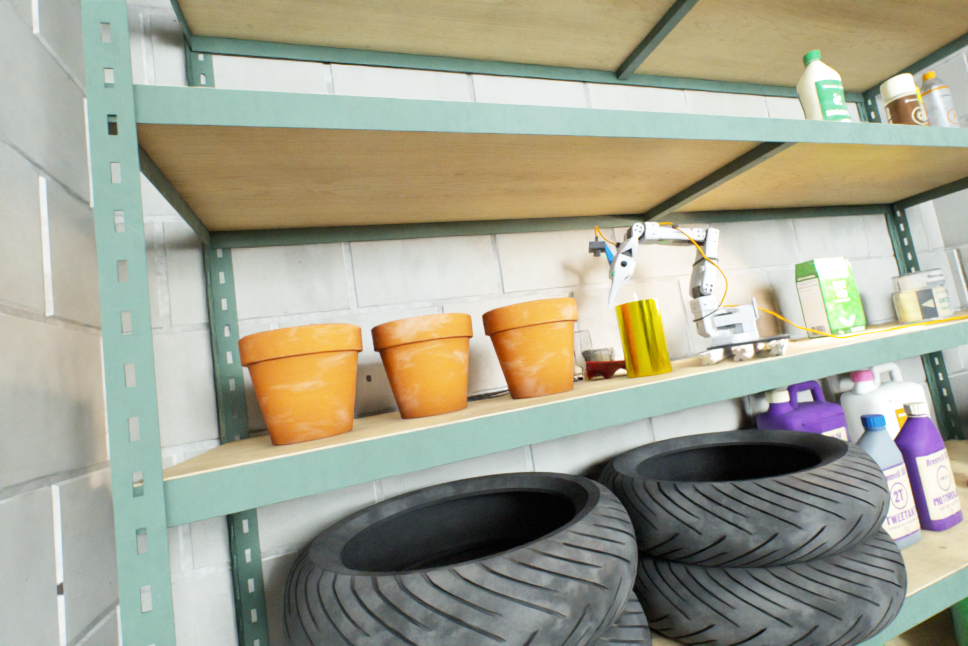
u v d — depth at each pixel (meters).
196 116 0.499
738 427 1.243
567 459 1.059
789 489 0.648
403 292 0.994
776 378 0.716
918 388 1.234
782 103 1.500
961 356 1.606
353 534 0.714
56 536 0.597
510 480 0.859
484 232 1.068
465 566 0.489
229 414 0.847
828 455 0.770
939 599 0.760
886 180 1.290
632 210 1.184
